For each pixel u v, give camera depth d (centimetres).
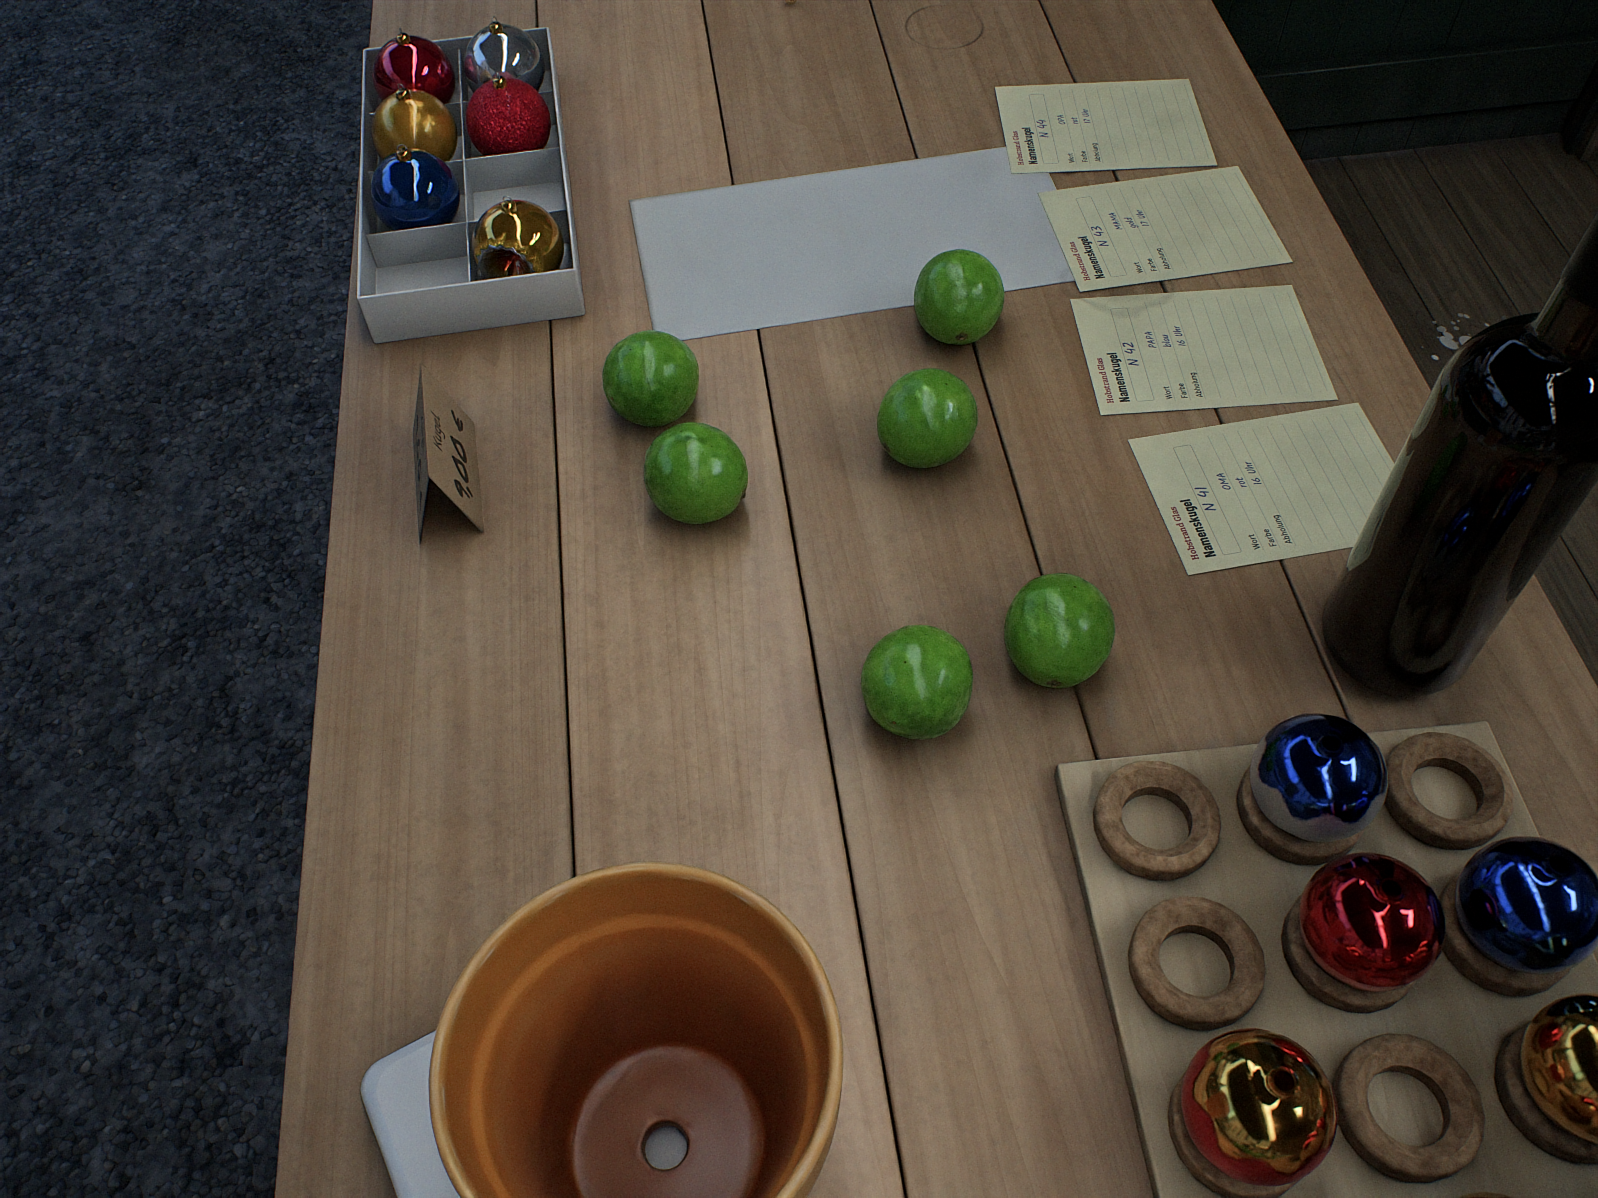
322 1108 61.8
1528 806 68.7
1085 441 83.8
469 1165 46.2
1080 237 94.5
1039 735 71.9
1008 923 65.9
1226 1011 60.5
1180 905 63.3
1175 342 88.4
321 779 71.6
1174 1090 59.2
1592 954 63.0
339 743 72.8
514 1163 50.1
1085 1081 61.5
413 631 76.9
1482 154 238.6
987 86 105.1
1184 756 69.6
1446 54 221.4
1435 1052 59.1
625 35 110.5
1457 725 70.2
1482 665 73.6
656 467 77.4
